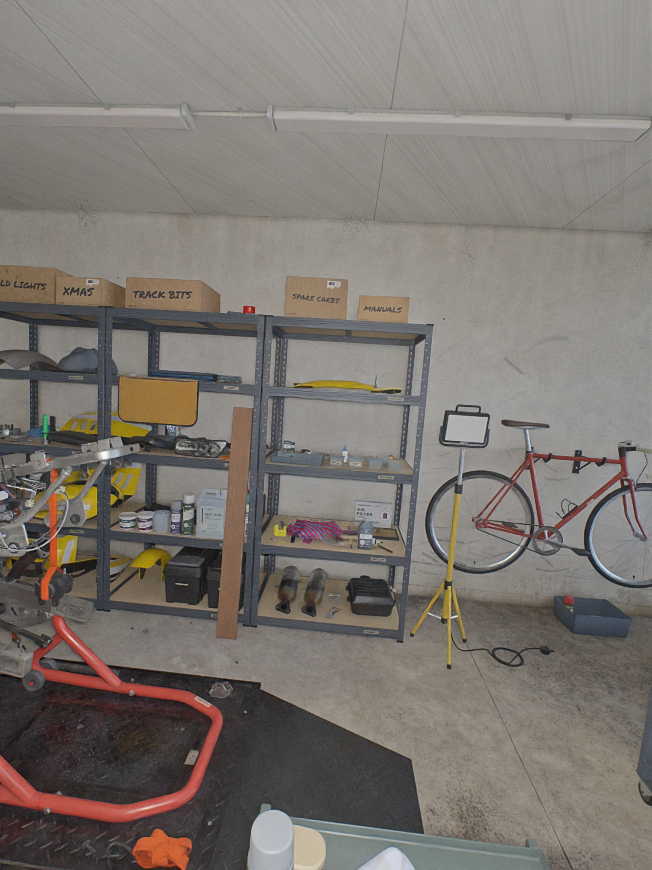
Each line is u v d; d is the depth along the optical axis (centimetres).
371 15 125.1
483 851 75.1
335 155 201.4
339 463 236.4
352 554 236.9
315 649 228.7
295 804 126.2
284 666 212.9
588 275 268.0
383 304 231.4
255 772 130.5
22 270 248.3
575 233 265.9
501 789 152.5
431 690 202.4
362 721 180.4
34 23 135.5
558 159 191.9
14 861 100.0
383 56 140.1
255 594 243.6
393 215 264.6
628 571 286.6
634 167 193.9
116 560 284.0
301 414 291.4
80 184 249.3
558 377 276.2
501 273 271.8
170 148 204.5
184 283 240.2
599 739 178.6
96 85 163.0
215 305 265.5
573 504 263.1
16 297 250.1
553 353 274.8
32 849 103.4
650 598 287.5
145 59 148.1
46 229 290.4
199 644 226.2
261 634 239.2
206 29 133.8
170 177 233.9
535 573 291.5
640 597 288.0
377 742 169.9
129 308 230.9
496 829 138.0
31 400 304.9
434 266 274.3
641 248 264.0
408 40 133.0
